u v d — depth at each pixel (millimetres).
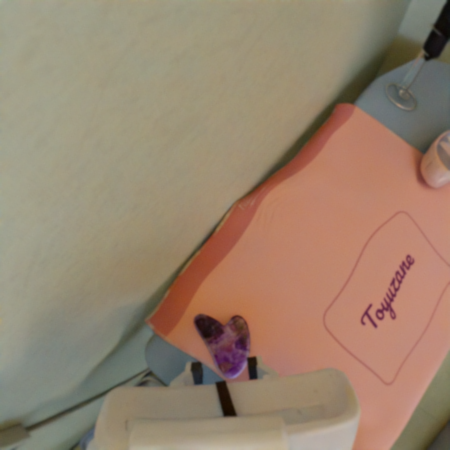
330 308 313
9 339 138
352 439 139
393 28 509
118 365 451
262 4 131
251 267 334
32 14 54
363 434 253
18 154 83
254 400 181
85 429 728
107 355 348
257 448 80
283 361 294
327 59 284
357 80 535
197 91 147
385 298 314
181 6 95
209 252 346
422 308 305
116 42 86
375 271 327
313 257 336
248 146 270
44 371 208
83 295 190
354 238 343
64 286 161
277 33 166
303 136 446
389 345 292
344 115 412
